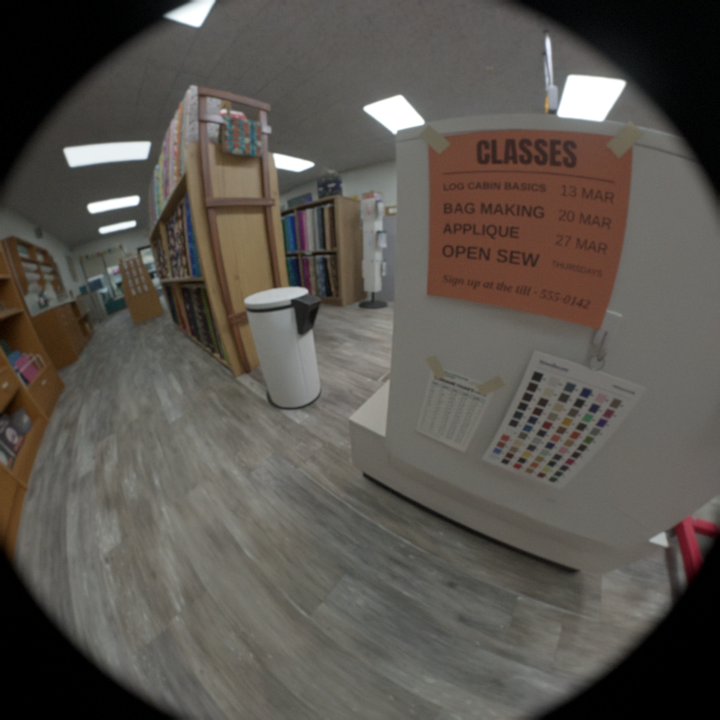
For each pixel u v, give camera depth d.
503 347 0.239
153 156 1.765
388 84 1.310
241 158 0.887
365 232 2.315
